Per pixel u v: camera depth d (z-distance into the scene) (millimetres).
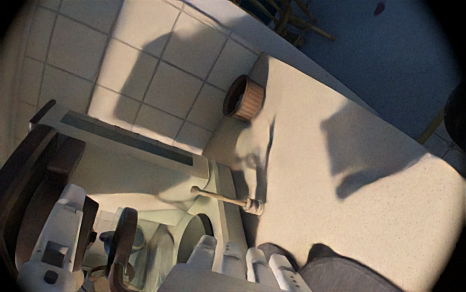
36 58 403
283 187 288
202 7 428
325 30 1747
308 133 282
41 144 246
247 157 393
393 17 1186
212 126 576
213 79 508
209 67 491
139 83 480
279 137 332
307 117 293
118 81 469
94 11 385
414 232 145
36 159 231
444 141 797
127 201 394
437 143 823
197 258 125
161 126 549
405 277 138
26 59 398
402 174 168
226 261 132
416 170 159
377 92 1166
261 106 411
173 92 507
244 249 295
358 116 224
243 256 287
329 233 209
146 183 371
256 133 394
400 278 141
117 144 333
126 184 366
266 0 1384
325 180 235
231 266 126
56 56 412
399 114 1018
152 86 490
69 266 68
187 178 378
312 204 239
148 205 409
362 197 192
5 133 453
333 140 243
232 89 466
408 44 1061
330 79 574
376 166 190
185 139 583
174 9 413
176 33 439
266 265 151
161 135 563
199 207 398
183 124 557
